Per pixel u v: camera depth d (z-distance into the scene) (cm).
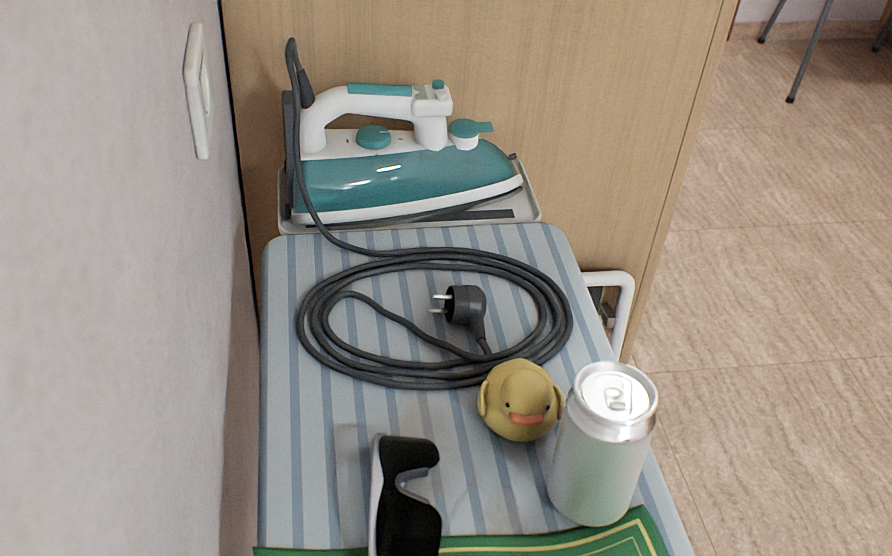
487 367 77.4
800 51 320.4
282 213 96.5
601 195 116.5
